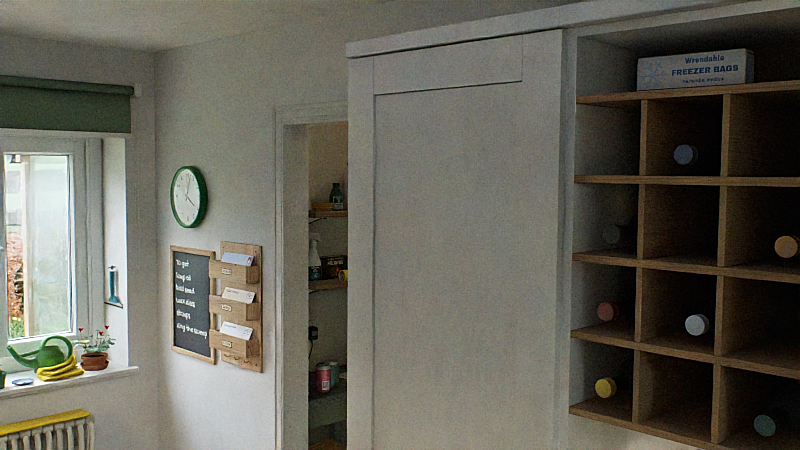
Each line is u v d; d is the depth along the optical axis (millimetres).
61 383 3471
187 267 3566
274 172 3040
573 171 1445
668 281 1427
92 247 3825
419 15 2479
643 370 1378
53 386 3447
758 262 1329
